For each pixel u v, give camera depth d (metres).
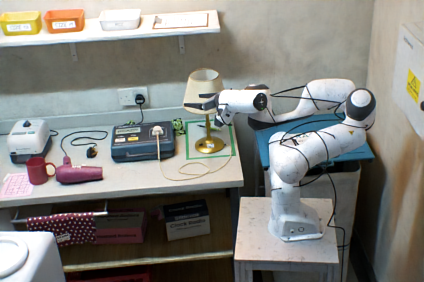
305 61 2.927
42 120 2.813
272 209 2.284
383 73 2.730
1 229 2.628
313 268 2.193
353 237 3.511
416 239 2.482
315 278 3.121
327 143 2.106
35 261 2.084
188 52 2.862
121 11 2.669
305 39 2.866
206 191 3.306
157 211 3.111
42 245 2.150
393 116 2.636
